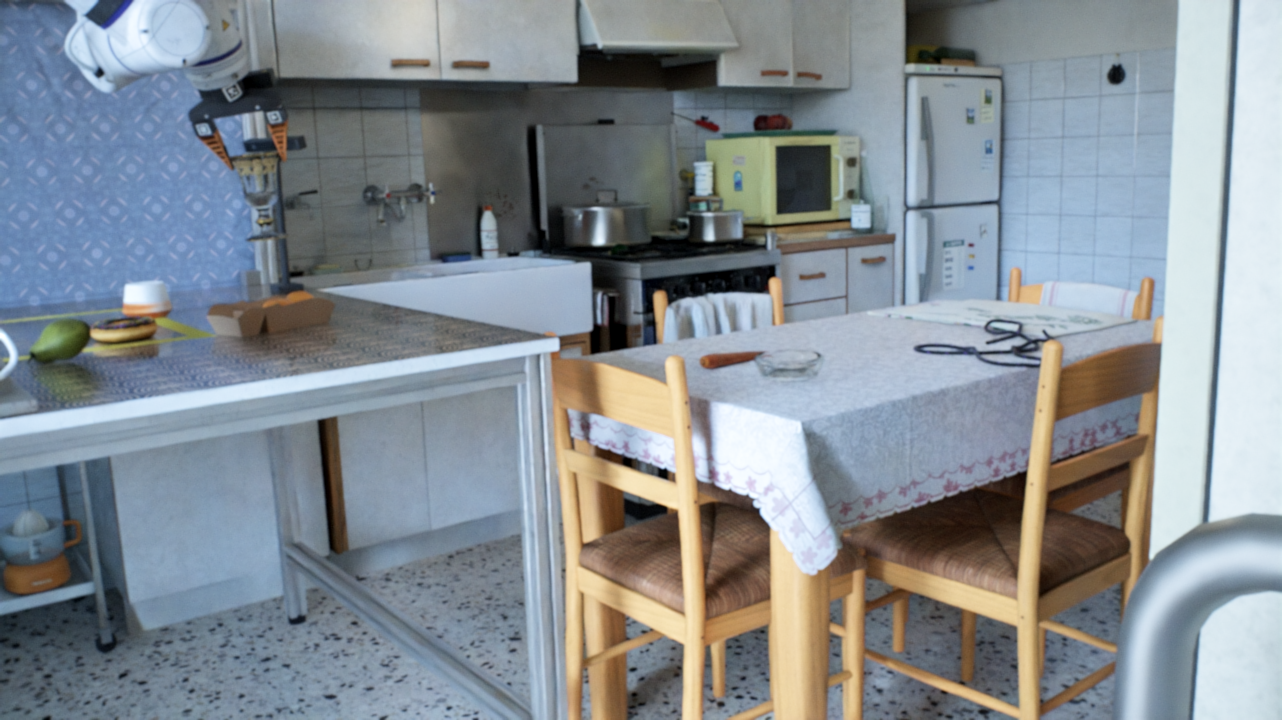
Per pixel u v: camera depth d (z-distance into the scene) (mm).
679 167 4112
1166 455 398
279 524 2760
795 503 1568
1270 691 376
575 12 3404
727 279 3546
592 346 3565
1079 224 4144
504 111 3634
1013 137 4326
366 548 3129
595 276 3496
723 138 4224
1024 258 4360
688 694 1780
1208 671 394
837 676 1990
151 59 1428
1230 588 288
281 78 2885
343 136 3314
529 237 3754
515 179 3692
